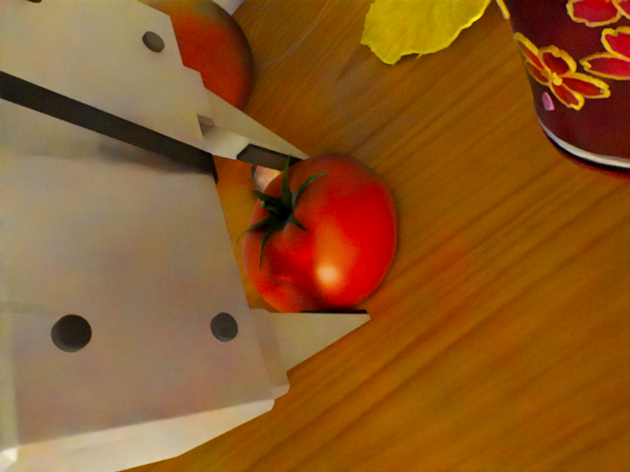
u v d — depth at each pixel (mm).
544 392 138
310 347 146
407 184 204
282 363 132
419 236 189
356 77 258
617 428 123
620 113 96
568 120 111
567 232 151
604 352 132
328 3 310
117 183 109
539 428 135
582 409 130
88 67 120
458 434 150
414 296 180
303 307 170
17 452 73
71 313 88
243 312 116
